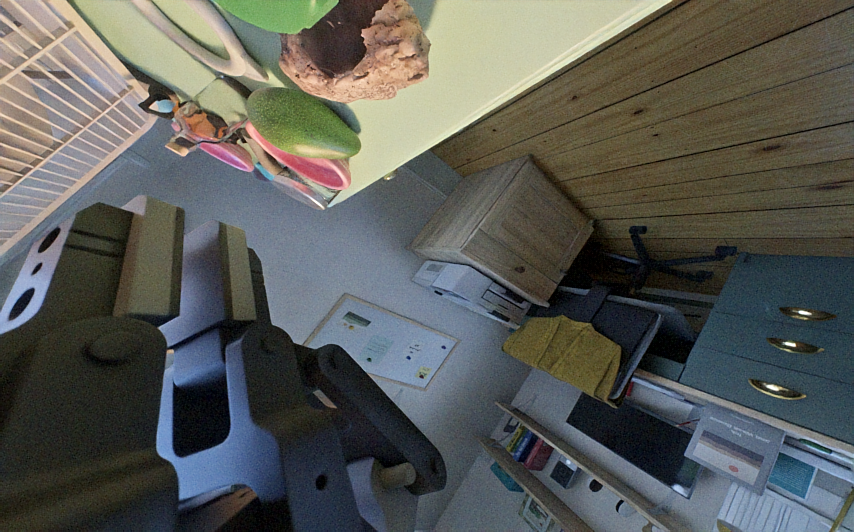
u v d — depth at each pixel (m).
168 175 0.929
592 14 0.096
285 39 0.123
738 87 0.587
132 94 0.343
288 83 0.219
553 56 0.114
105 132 0.388
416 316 1.458
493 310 1.089
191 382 0.053
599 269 1.830
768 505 0.991
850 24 0.446
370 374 1.365
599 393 0.862
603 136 0.845
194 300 0.059
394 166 0.283
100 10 0.237
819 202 0.750
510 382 1.879
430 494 1.685
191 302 0.059
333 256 1.217
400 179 1.310
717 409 0.871
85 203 0.725
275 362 0.054
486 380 1.769
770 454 0.753
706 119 0.674
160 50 0.259
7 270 0.678
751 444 0.785
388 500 0.064
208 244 0.066
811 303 0.845
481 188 1.168
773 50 0.512
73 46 0.292
